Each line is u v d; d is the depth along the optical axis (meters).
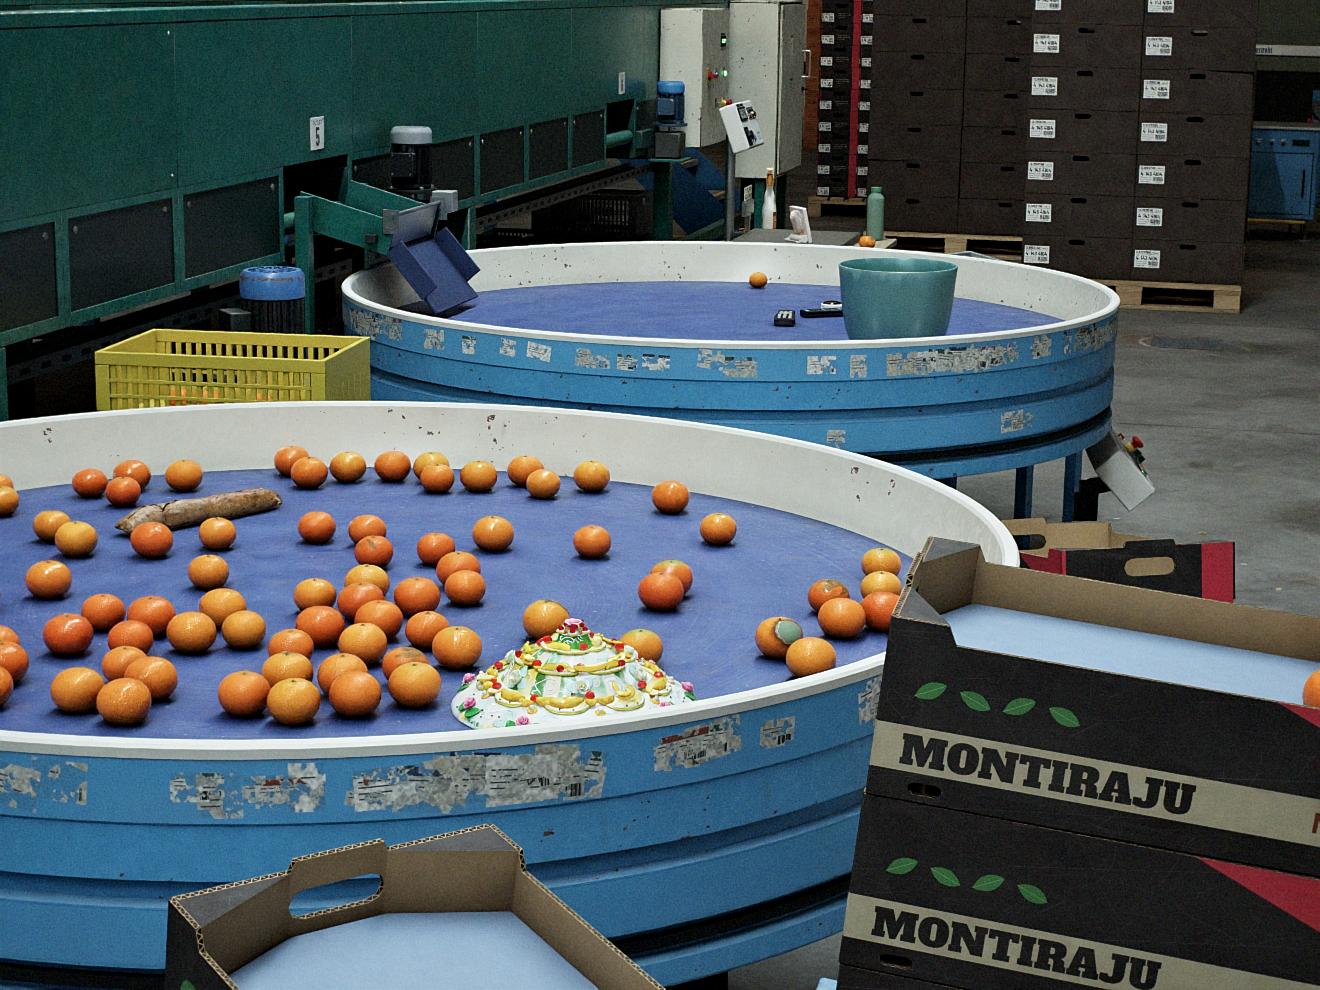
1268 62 26.162
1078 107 12.750
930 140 15.046
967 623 2.176
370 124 6.986
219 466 4.478
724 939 2.780
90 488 4.207
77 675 2.985
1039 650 2.117
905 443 5.495
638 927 2.696
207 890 1.838
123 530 3.929
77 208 5.190
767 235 8.494
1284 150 16.243
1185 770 1.936
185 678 3.158
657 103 10.448
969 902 2.001
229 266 6.042
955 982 2.019
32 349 5.436
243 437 4.497
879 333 5.783
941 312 5.794
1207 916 1.955
